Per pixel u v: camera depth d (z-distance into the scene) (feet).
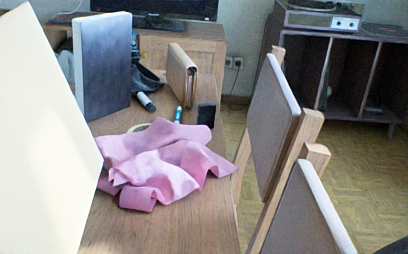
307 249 1.578
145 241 1.910
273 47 3.391
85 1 8.797
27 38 1.477
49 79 1.560
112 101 3.021
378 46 7.817
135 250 1.853
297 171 1.852
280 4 8.085
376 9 8.961
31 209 1.177
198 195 2.260
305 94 8.994
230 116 9.176
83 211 1.526
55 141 1.460
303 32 7.672
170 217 2.076
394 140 8.828
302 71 9.336
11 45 1.346
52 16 8.925
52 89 1.561
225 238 1.975
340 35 7.707
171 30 7.866
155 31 7.782
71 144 1.590
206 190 2.308
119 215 2.055
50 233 1.244
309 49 8.940
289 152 2.365
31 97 1.374
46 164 1.343
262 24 9.067
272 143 2.580
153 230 1.980
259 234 2.609
